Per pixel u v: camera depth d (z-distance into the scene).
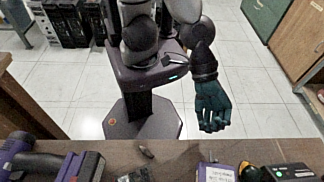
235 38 2.280
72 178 0.344
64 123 1.351
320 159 0.473
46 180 0.396
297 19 1.682
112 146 0.458
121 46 0.559
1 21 2.112
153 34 0.510
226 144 0.483
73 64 1.766
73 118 1.384
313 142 0.505
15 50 1.840
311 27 1.526
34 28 2.113
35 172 0.374
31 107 0.781
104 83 1.636
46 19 1.670
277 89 1.746
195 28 0.324
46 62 1.758
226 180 0.370
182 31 0.343
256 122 1.481
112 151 0.449
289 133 1.435
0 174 0.352
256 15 2.363
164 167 0.434
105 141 0.465
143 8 0.490
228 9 2.809
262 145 0.489
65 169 0.360
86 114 1.415
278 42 1.947
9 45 1.884
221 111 0.410
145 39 0.501
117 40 0.645
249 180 0.389
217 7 2.824
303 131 1.456
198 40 0.332
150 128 1.104
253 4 2.437
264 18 2.187
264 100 1.642
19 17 1.950
